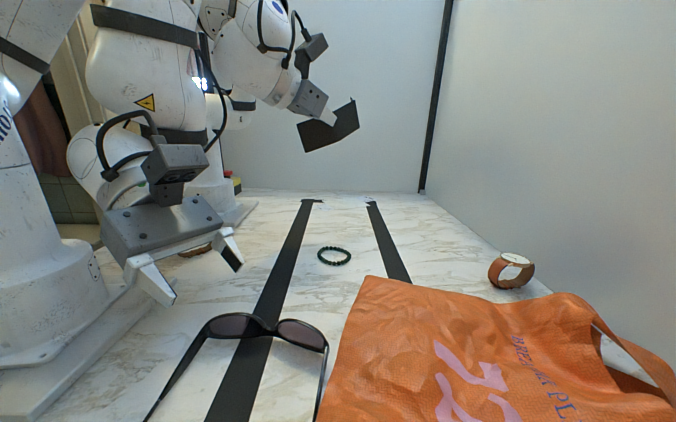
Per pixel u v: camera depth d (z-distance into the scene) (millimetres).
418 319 302
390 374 240
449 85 786
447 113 794
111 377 242
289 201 831
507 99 515
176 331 298
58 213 1363
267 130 921
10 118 232
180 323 310
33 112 1116
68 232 1255
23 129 1093
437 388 227
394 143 937
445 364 251
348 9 796
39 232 255
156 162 226
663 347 263
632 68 298
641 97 288
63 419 207
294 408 220
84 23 898
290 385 240
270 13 323
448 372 247
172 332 296
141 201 261
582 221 353
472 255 505
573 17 375
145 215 258
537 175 434
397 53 838
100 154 240
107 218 235
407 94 880
